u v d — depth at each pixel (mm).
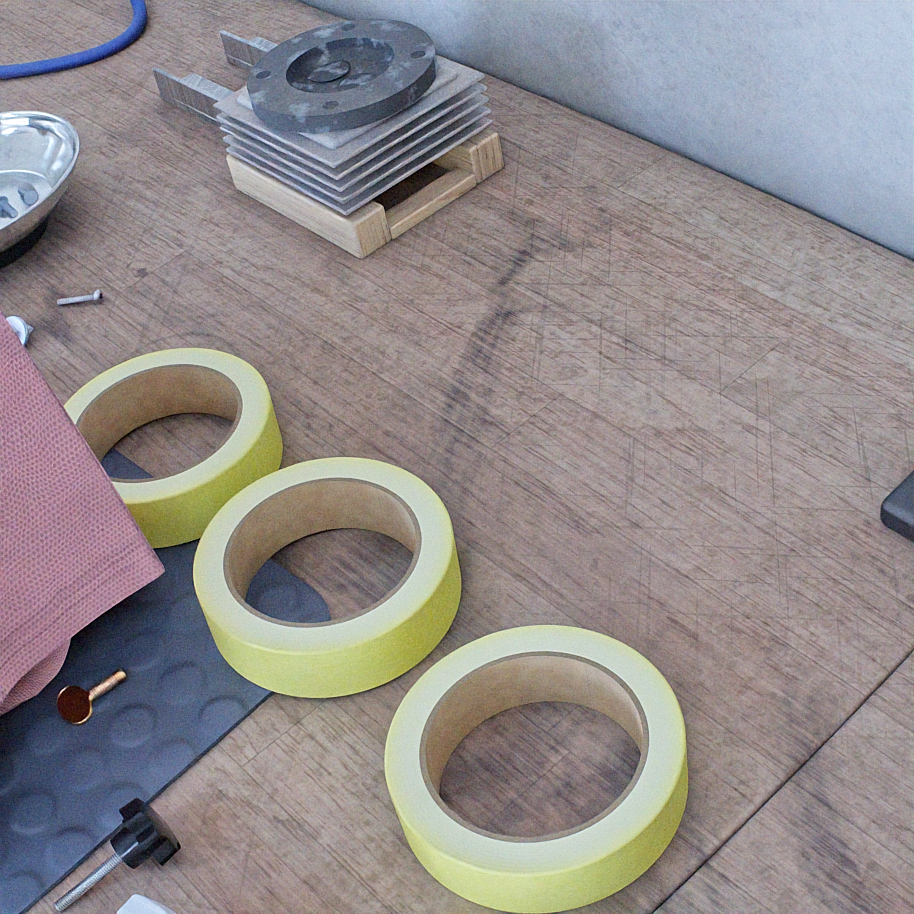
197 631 600
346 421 679
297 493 611
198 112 898
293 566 620
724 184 762
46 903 520
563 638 534
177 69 957
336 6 977
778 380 651
